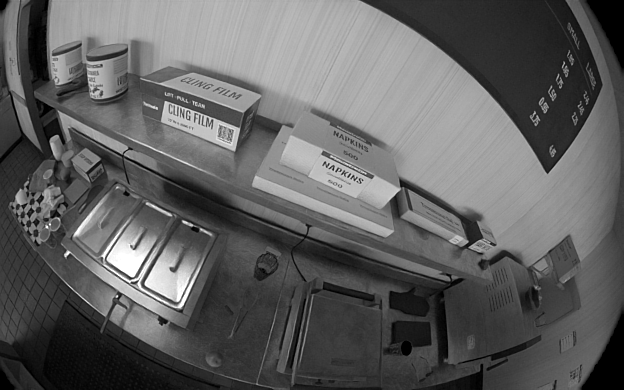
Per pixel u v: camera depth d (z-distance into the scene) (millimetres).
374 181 479
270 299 872
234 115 460
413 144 614
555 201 538
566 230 609
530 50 242
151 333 571
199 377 1031
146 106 479
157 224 673
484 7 239
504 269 786
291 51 499
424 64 439
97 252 497
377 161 519
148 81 418
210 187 961
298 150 471
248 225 1058
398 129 594
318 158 472
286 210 495
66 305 815
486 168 587
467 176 634
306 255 1099
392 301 1058
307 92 577
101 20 401
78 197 738
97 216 570
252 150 571
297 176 503
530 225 690
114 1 353
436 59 417
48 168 677
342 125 629
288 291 929
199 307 649
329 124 558
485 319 747
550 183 500
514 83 339
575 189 432
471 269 589
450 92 466
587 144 272
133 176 988
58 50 314
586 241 566
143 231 631
